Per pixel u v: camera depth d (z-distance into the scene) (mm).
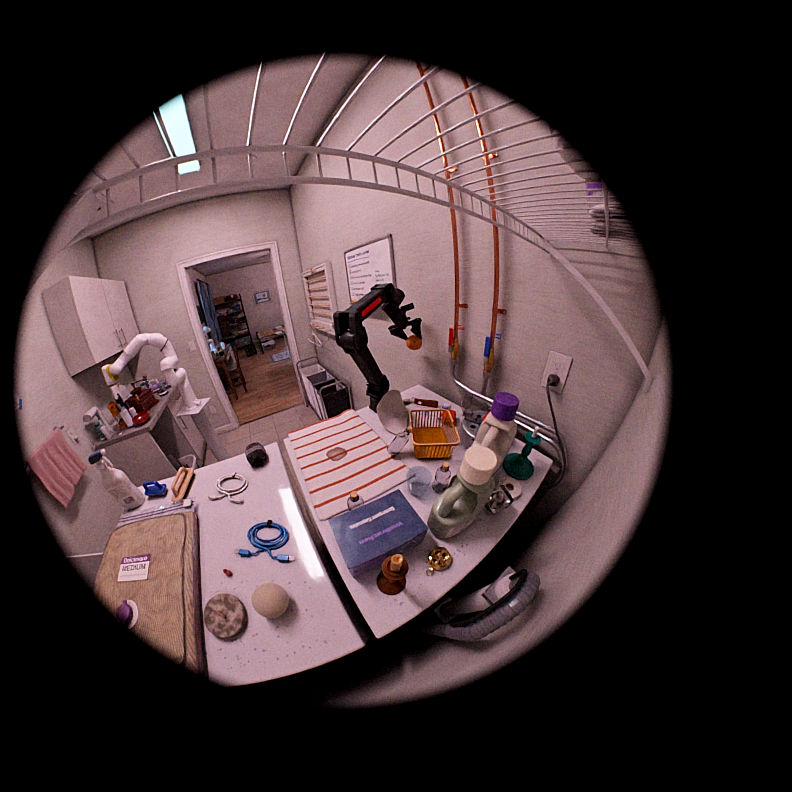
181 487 508
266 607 217
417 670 166
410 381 1084
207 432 1378
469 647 150
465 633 133
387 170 643
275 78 338
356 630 214
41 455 370
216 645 160
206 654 137
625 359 220
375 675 230
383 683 166
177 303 1663
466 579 756
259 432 2347
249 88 362
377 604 253
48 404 523
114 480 382
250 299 6334
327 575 319
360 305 596
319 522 437
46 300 499
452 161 407
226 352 3209
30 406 381
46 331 535
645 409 142
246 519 448
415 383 1050
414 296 852
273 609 218
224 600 242
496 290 482
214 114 459
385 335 1161
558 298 348
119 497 394
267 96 449
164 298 1576
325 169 1016
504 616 115
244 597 265
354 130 640
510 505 366
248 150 78
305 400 2688
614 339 238
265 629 209
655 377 127
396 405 781
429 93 263
